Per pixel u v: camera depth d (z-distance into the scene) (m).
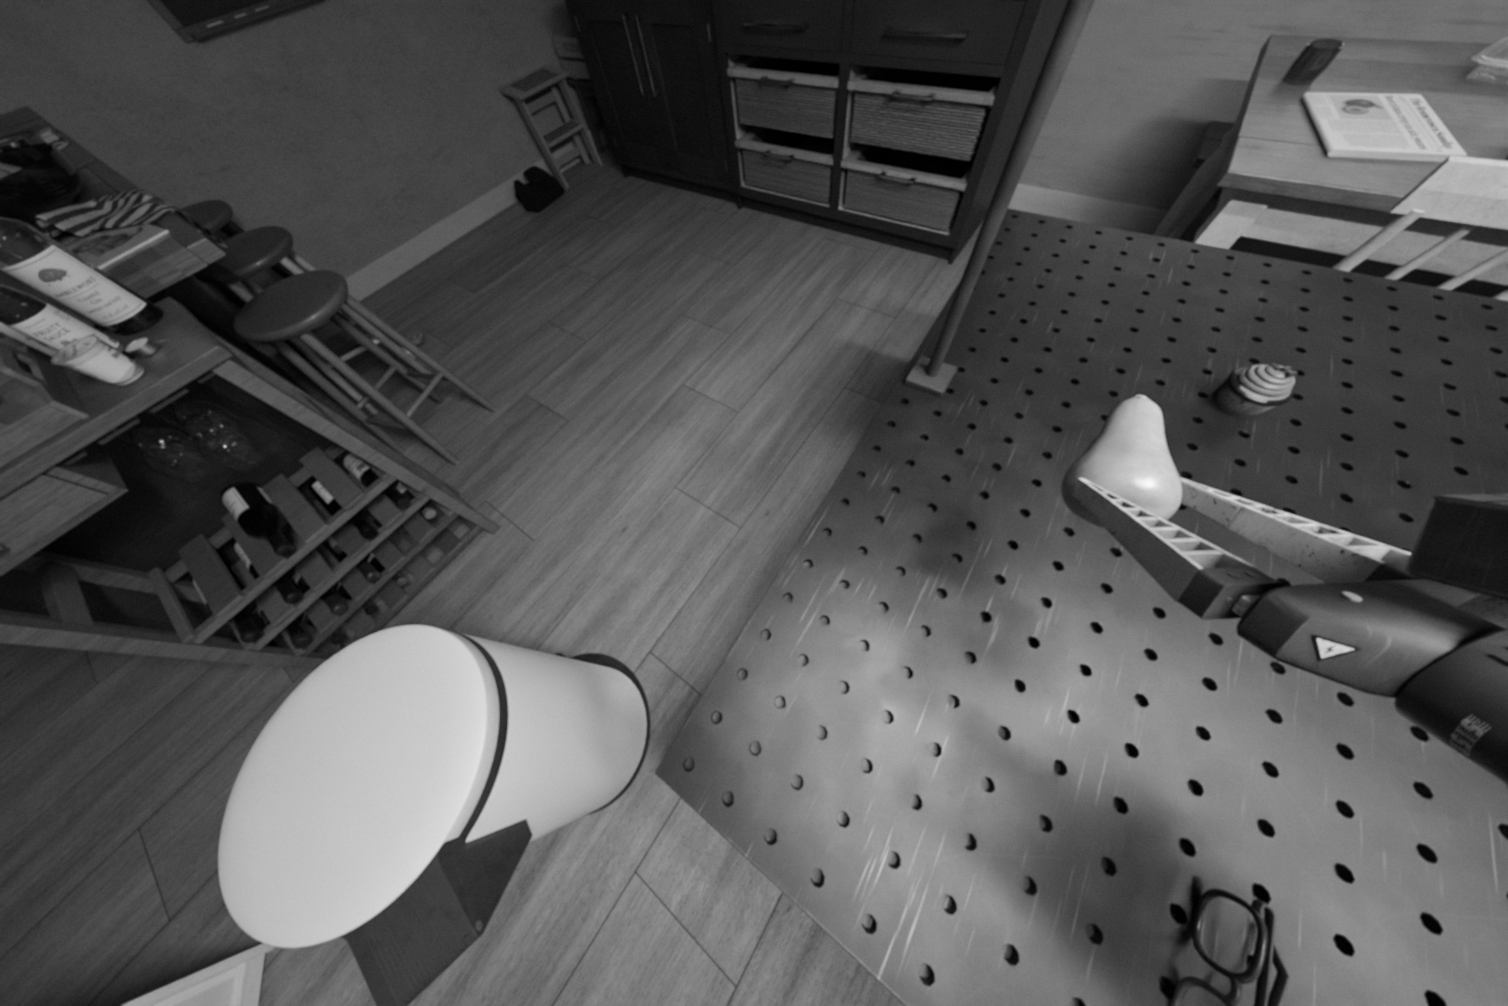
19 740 1.290
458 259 2.490
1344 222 0.856
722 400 1.684
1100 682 0.415
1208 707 0.396
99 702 1.324
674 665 1.190
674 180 2.605
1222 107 1.522
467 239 2.603
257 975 0.929
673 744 0.429
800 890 0.362
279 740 0.547
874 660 0.448
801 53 1.659
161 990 0.803
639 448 1.606
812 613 0.480
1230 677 0.406
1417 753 0.363
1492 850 0.330
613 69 2.229
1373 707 0.382
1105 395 0.587
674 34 1.913
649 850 0.986
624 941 0.912
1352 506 0.474
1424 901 0.320
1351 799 0.353
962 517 0.519
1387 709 0.380
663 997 0.863
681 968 0.881
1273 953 0.307
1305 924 0.321
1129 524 0.253
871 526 0.526
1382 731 0.373
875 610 0.474
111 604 1.021
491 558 1.432
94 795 1.185
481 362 1.975
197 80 1.667
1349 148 0.835
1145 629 0.434
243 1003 0.892
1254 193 0.890
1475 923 0.312
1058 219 0.803
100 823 1.146
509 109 2.544
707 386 1.733
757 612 0.487
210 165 1.780
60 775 1.223
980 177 1.622
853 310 1.872
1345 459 0.502
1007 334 0.666
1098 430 0.560
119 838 1.122
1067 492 0.321
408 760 0.516
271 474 1.156
